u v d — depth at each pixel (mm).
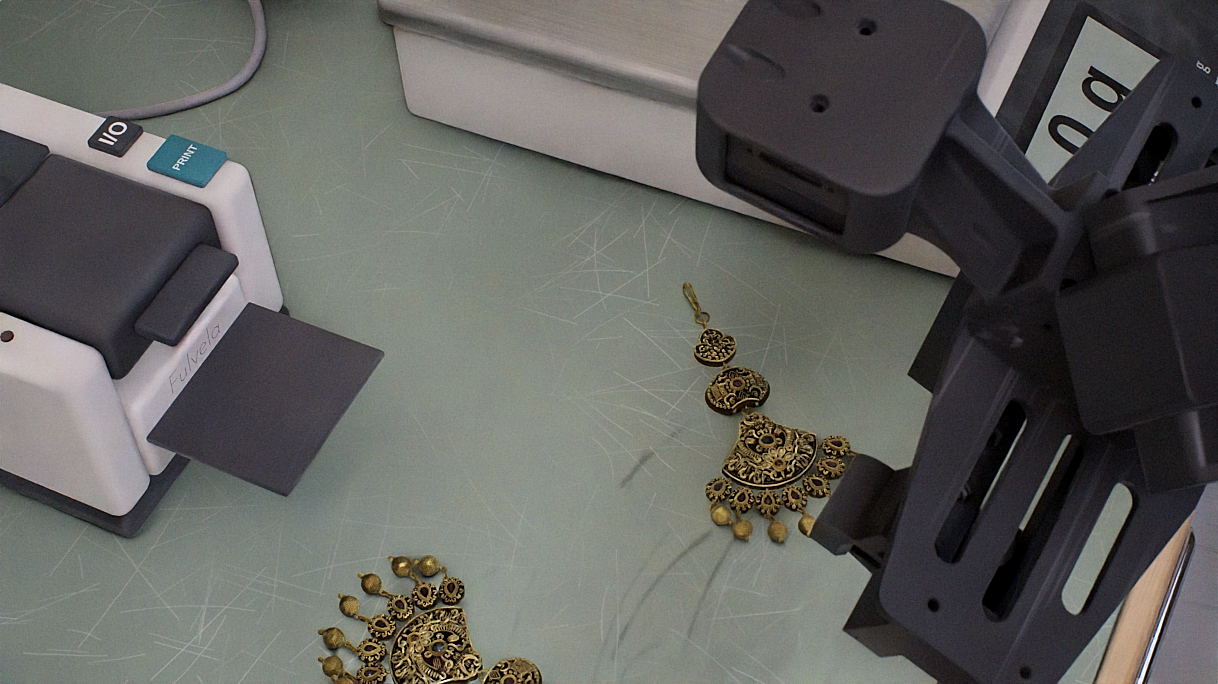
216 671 728
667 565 745
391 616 736
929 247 800
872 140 382
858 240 394
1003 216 399
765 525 754
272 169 888
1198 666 924
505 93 846
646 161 838
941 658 406
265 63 932
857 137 382
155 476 765
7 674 732
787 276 831
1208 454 363
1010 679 408
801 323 814
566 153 857
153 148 761
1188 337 357
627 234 851
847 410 785
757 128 384
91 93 926
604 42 801
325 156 891
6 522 775
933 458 412
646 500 764
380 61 928
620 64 794
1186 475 364
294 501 773
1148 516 427
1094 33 832
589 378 803
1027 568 417
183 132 906
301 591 747
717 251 842
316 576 751
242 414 747
